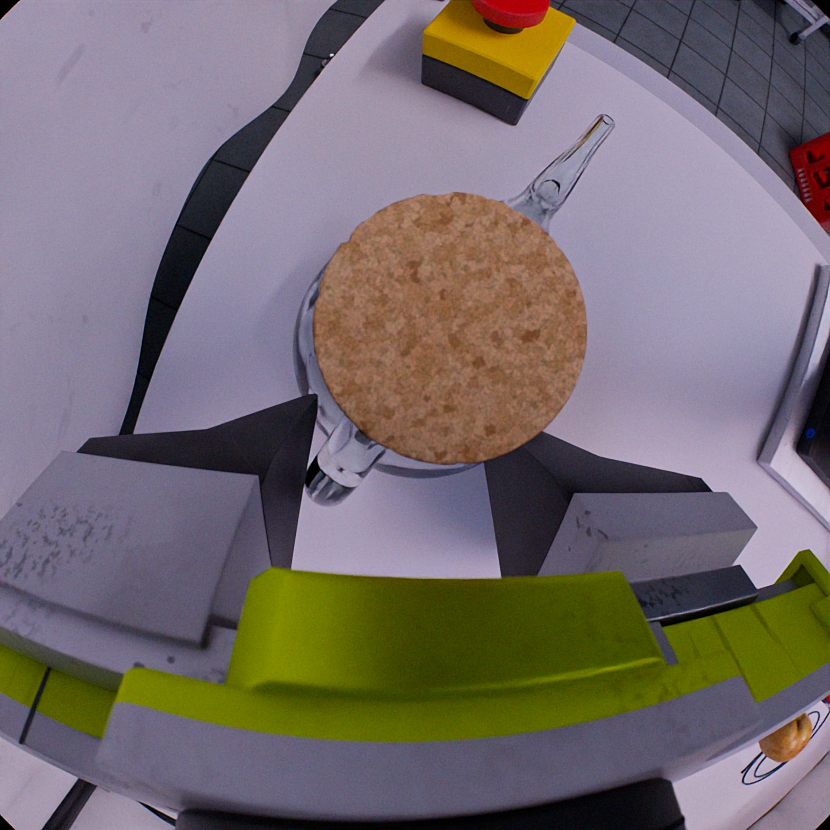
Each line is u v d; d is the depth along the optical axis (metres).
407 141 0.216
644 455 0.245
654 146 0.215
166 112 0.153
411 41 0.203
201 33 0.121
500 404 0.052
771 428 0.242
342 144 0.216
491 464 0.107
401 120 0.214
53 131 0.096
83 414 0.190
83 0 0.062
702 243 0.225
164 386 0.235
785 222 0.220
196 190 0.882
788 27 0.732
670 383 0.238
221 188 0.884
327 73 0.207
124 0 0.076
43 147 0.096
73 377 0.172
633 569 0.057
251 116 0.207
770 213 0.219
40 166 0.100
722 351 0.235
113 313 0.194
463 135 0.215
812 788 0.319
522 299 0.050
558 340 0.051
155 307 0.925
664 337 0.234
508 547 0.088
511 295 0.050
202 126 0.185
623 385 0.238
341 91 0.209
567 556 0.061
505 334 0.051
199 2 0.103
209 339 0.232
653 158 0.216
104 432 0.220
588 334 0.234
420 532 0.250
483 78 0.179
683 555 0.057
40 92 0.078
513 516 0.087
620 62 0.206
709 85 0.827
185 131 0.177
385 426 0.053
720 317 0.232
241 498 0.052
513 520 0.087
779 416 0.237
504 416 0.053
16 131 0.079
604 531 0.054
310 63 0.832
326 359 0.051
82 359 0.176
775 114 0.828
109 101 0.115
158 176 0.181
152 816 0.311
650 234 0.224
